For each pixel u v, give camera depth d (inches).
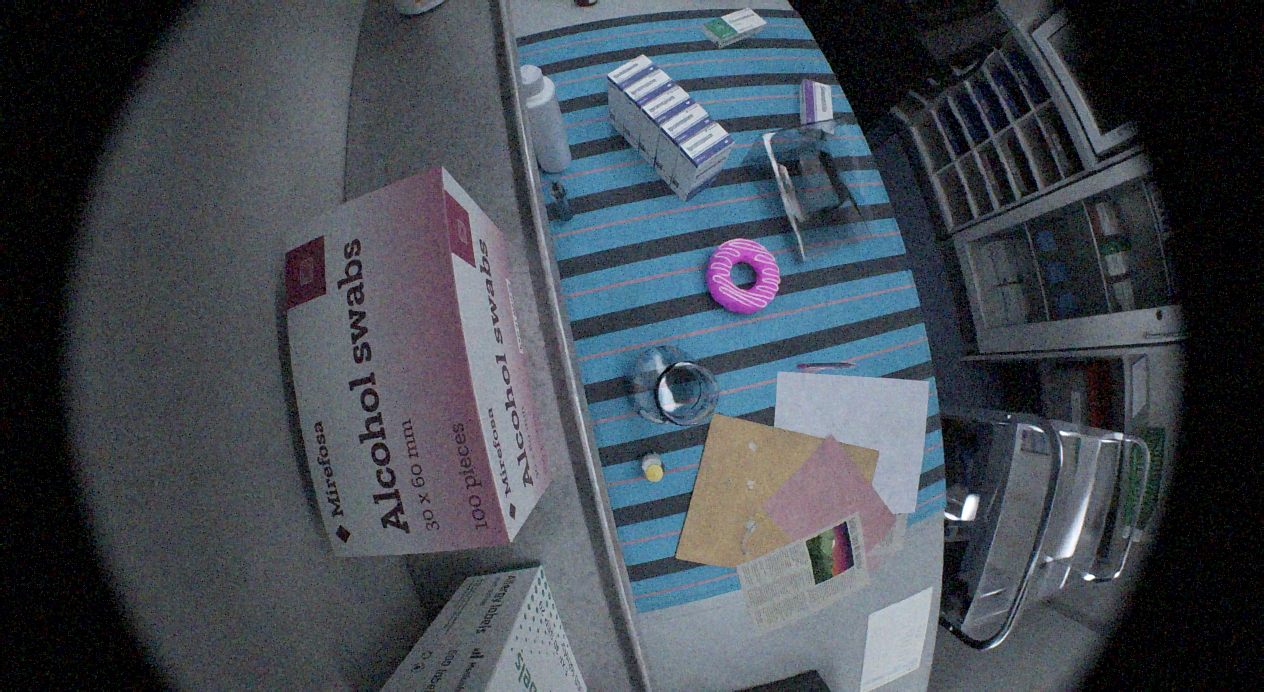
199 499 2.47
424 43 6.38
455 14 6.40
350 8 5.90
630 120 16.64
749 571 17.69
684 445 18.13
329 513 3.66
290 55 4.21
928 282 53.95
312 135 5.24
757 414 18.16
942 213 50.32
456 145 6.25
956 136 44.10
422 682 3.10
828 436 18.04
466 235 4.31
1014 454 21.75
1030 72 25.33
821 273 18.41
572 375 5.61
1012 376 53.14
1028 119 27.52
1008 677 21.48
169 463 2.17
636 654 5.41
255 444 3.56
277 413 4.07
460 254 4.01
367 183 6.24
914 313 18.29
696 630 17.79
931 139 50.30
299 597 3.44
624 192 18.64
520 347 5.88
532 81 12.04
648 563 17.91
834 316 18.32
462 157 6.24
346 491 3.67
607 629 5.89
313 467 3.69
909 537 17.88
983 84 33.34
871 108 28.12
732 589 17.81
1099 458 24.77
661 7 19.24
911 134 50.85
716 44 18.88
